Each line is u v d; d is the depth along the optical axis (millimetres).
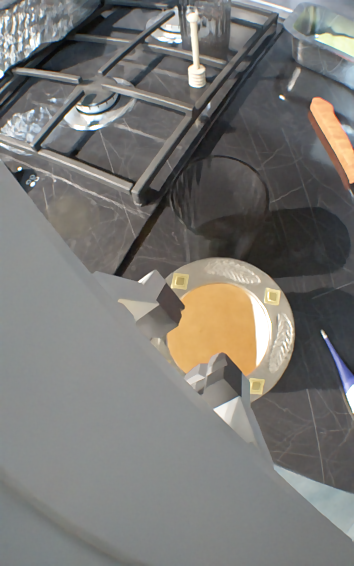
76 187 334
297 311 287
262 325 234
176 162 331
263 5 422
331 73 353
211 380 98
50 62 413
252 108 356
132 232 313
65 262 50
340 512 894
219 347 265
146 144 342
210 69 372
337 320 280
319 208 312
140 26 420
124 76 381
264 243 307
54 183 339
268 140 340
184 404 52
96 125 354
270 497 53
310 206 314
